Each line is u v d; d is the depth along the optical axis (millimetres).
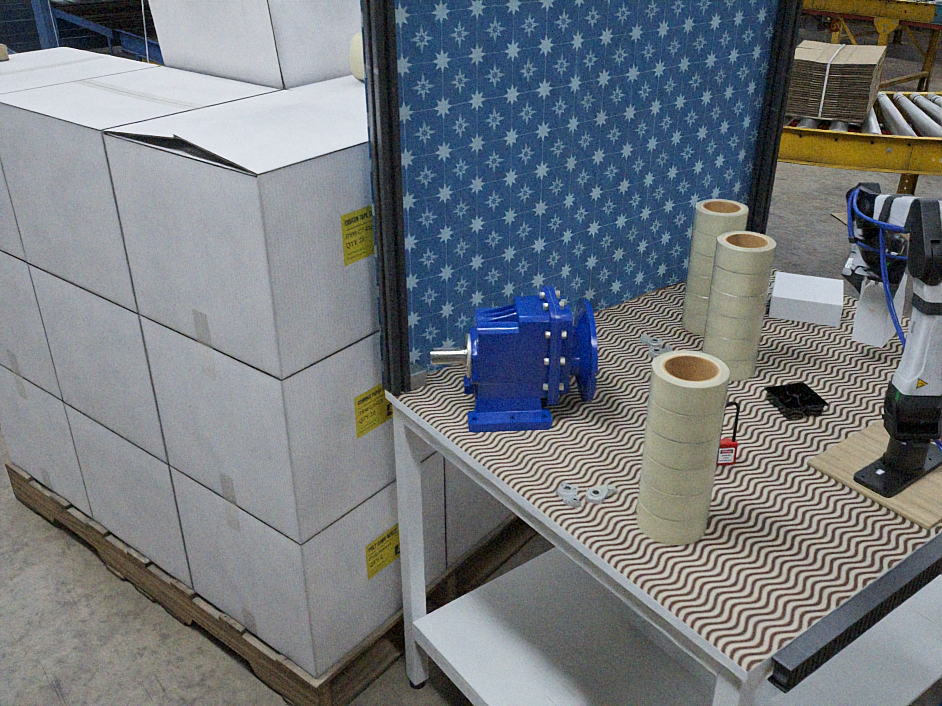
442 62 1617
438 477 2204
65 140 1844
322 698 2066
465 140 1720
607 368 1901
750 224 2350
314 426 1788
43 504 2735
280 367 1665
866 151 3560
